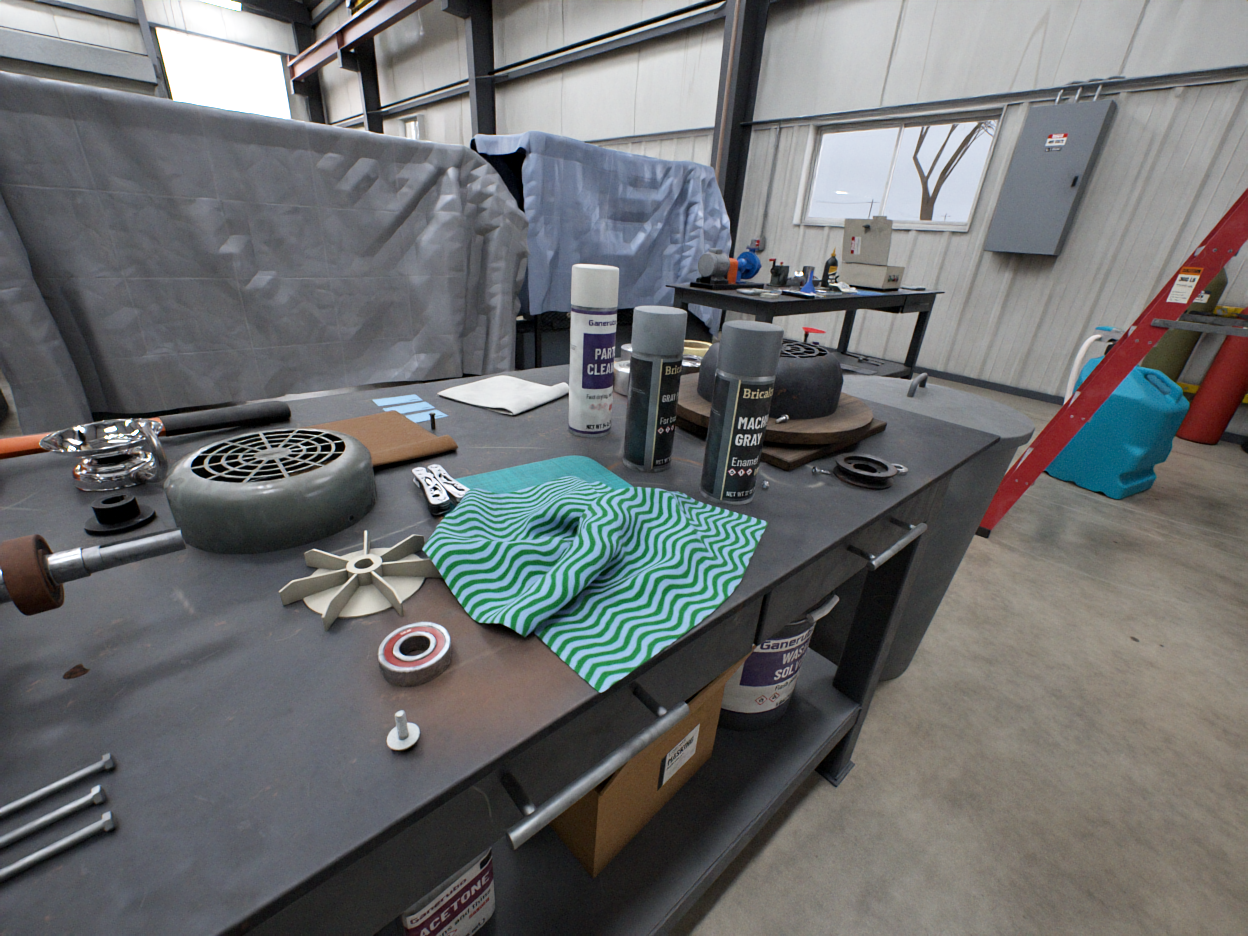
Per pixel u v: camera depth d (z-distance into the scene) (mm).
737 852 872
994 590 1957
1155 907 1024
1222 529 2541
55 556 317
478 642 384
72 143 2293
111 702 320
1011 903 1014
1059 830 1149
